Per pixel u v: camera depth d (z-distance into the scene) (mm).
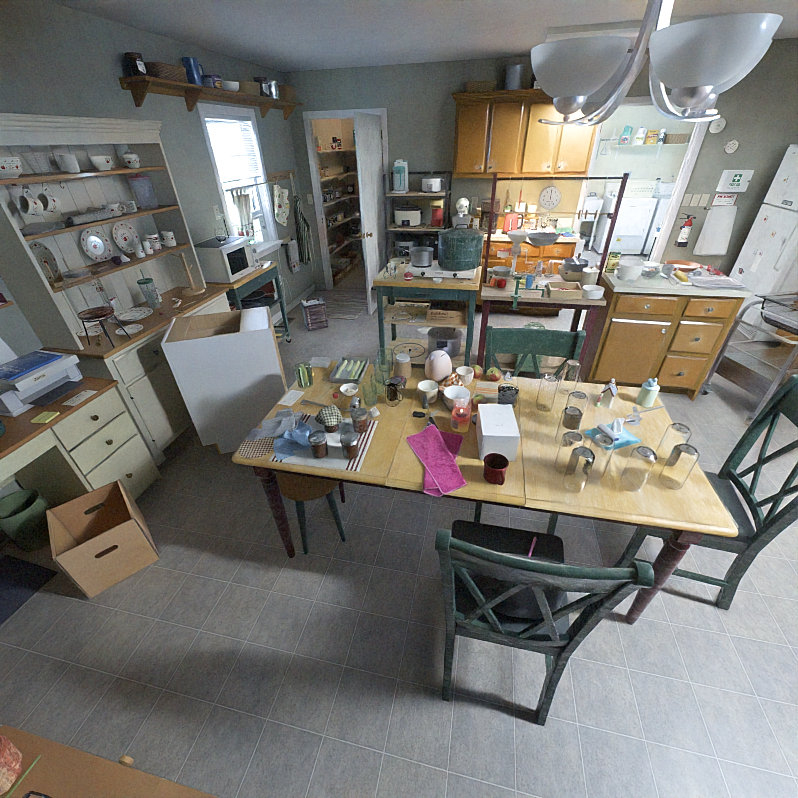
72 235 2288
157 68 2543
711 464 2489
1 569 1971
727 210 4043
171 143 2927
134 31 2550
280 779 1301
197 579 1909
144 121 2365
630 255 6837
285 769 1322
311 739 1387
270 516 2222
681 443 1298
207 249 2987
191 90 2959
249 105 3752
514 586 988
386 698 1484
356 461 1498
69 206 2255
